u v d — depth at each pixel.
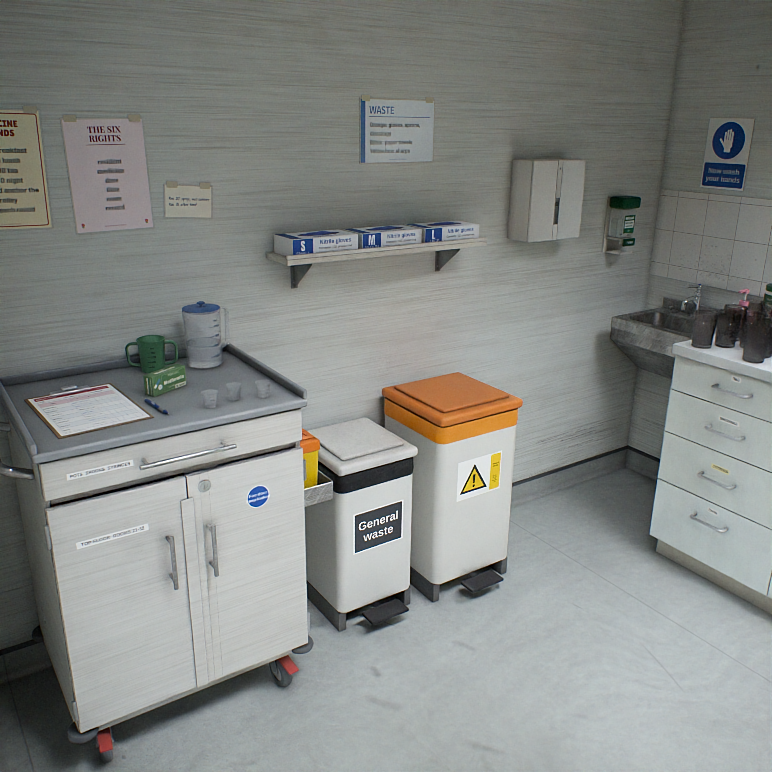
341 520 2.452
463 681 2.375
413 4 2.476
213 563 1.973
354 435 2.584
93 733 1.956
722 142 3.141
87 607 1.848
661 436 3.667
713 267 3.273
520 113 2.853
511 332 3.157
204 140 2.224
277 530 2.102
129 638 1.938
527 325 3.198
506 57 2.744
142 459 1.815
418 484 2.696
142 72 2.078
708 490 2.773
